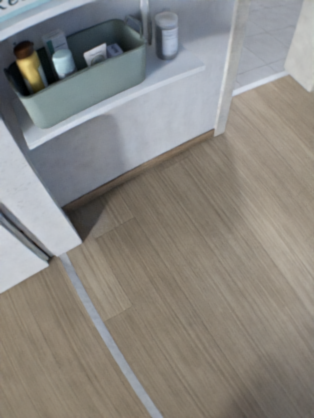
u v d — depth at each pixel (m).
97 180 1.323
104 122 1.055
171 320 1.184
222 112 1.380
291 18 2.066
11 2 0.399
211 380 1.082
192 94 1.184
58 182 1.181
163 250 1.301
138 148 1.298
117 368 1.108
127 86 0.722
